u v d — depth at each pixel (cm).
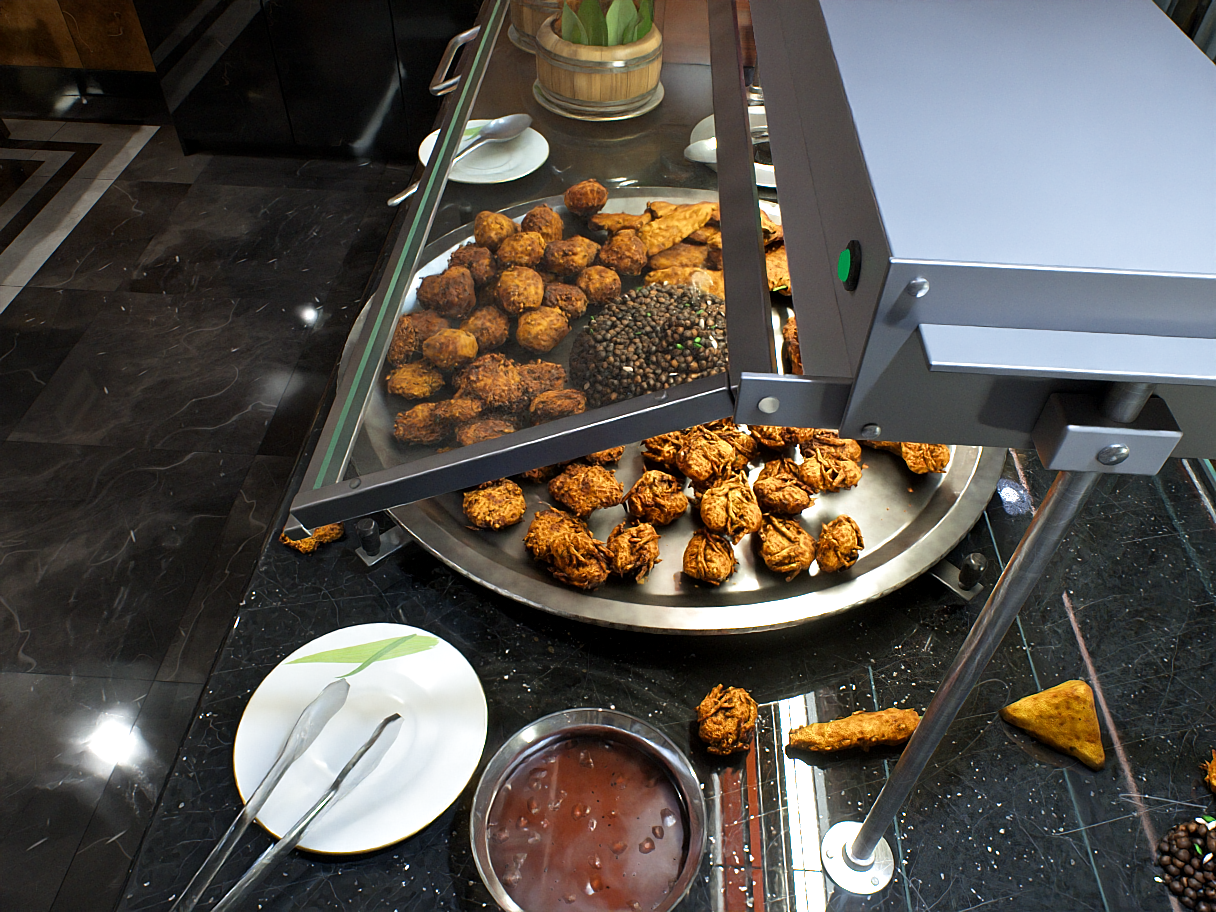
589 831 58.9
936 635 72.7
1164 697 69.3
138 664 175.0
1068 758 65.7
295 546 76.3
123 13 319.6
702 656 70.8
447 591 74.5
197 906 57.4
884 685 69.4
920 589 75.8
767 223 96.2
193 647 177.9
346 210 289.7
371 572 75.7
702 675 69.7
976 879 59.6
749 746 65.7
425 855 59.9
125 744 163.7
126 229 279.2
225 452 214.6
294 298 256.9
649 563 69.3
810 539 69.9
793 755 65.3
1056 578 76.9
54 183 296.9
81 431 218.3
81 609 183.3
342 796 59.6
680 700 68.1
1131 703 68.9
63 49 330.0
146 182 298.7
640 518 74.7
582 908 55.6
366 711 66.1
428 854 59.9
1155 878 59.9
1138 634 73.2
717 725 63.7
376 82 289.0
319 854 59.7
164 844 60.0
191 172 303.9
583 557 67.9
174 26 279.8
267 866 56.2
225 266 266.9
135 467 210.6
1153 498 83.6
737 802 62.8
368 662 68.4
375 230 282.1
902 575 69.3
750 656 70.9
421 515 72.5
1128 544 79.7
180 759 64.1
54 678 172.5
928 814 62.6
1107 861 60.6
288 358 238.8
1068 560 78.3
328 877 58.8
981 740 66.5
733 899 58.4
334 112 297.0
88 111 332.4
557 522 72.1
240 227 281.5
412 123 298.2
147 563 191.6
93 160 307.9
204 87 293.3
